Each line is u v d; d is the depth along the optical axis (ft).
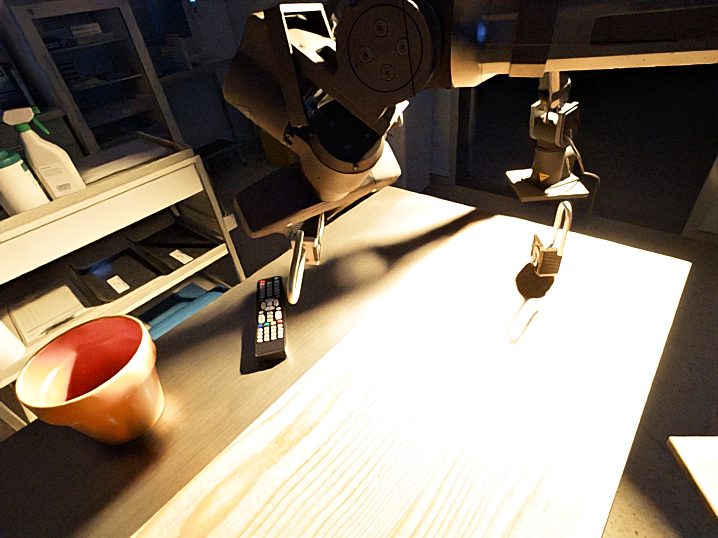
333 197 1.132
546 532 1.250
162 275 5.037
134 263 5.327
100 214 4.050
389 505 1.365
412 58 0.694
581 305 2.003
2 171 3.468
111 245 9.226
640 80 14.490
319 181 1.001
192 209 5.745
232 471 1.527
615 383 1.634
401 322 2.057
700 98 12.290
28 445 1.741
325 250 2.699
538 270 2.181
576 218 7.840
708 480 1.285
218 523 1.385
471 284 2.230
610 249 2.345
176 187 4.557
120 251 5.659
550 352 1.796
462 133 8.995
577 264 2.260
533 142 11.130
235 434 1.661
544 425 1.527
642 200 8.077
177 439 1.675
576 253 2.340
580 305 2.004
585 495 1.320
